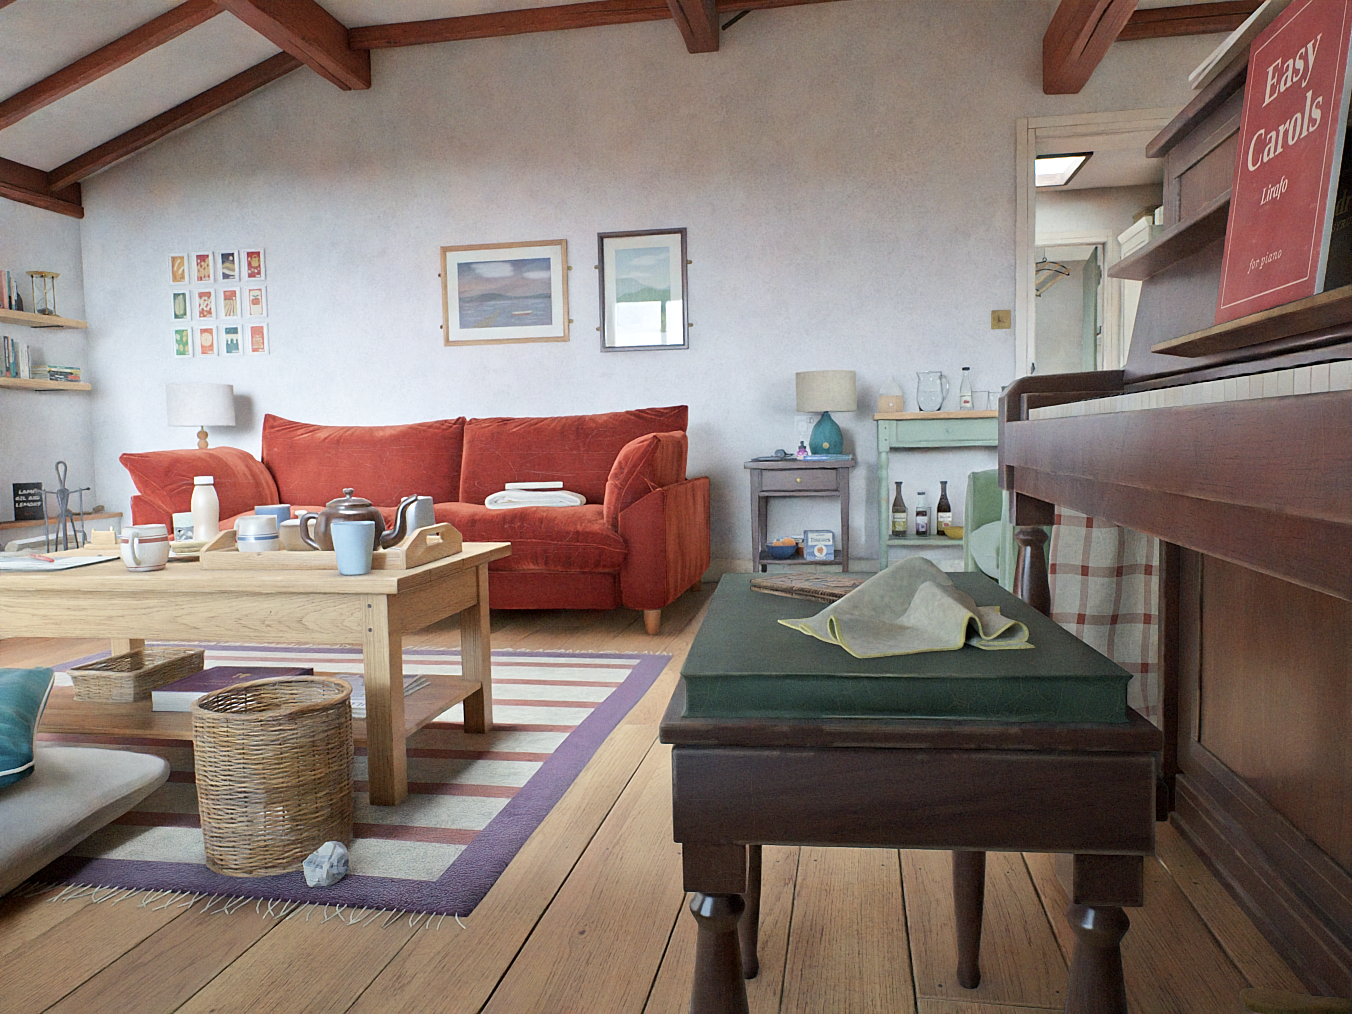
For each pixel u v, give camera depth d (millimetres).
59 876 1555
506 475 4131
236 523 2013
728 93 4497
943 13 4299
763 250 4517
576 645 3269
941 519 4308
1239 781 1345
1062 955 1280
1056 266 7867
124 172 5100
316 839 1570
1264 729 1272
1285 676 1209
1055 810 667
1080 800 664
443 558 2026
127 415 5198
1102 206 6633
